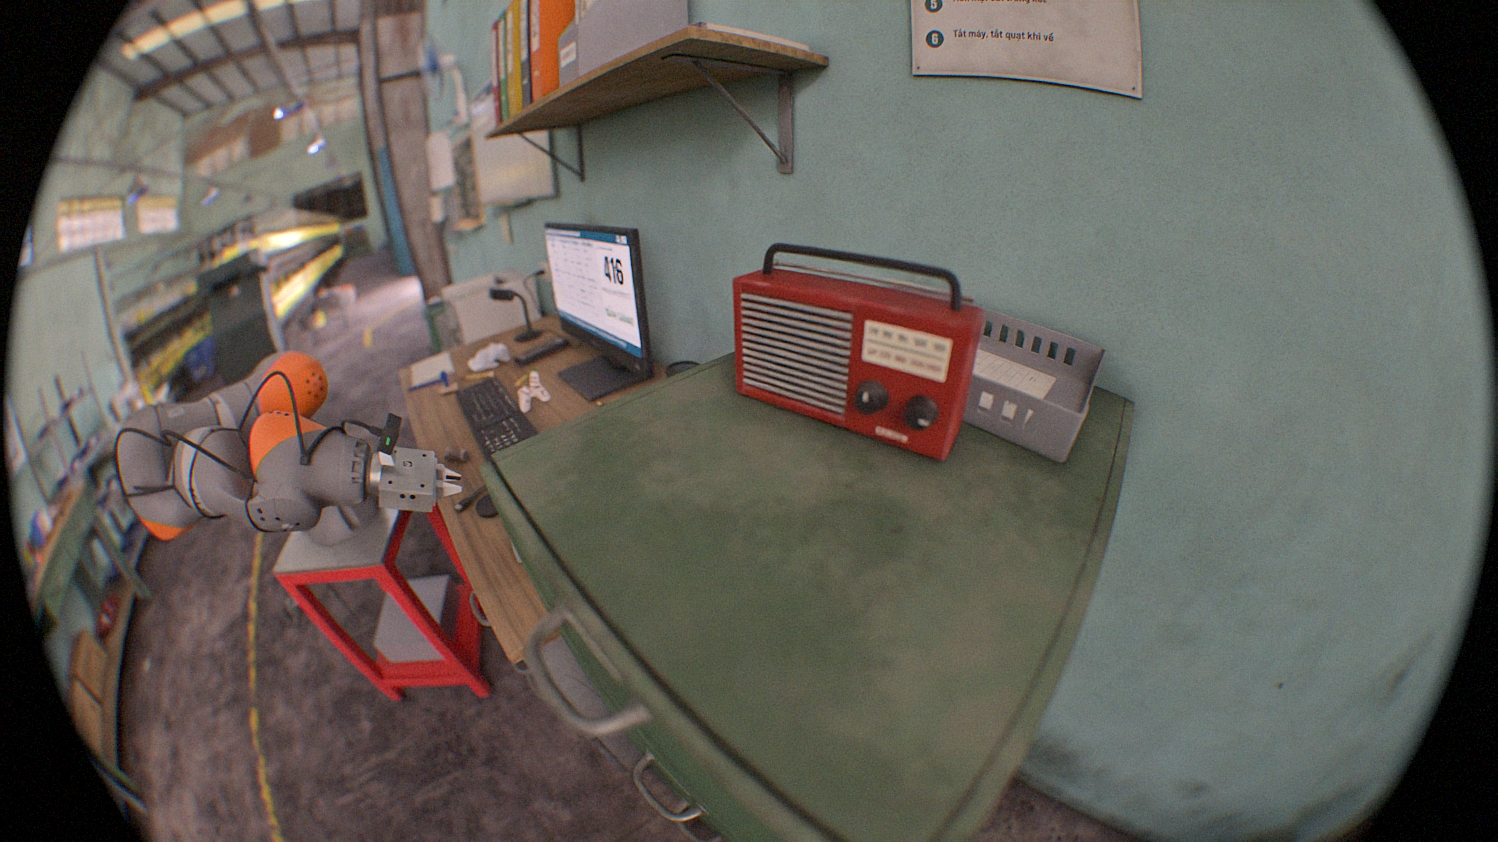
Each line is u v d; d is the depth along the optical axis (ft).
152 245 15.572
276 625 3.484
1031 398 1.173
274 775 1.803
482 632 4.180
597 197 3.945
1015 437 1.261
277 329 11.478
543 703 3.558
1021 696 0.618
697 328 3.571
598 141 3.589
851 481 1.166
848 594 0.862
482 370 4.195
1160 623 1.593
